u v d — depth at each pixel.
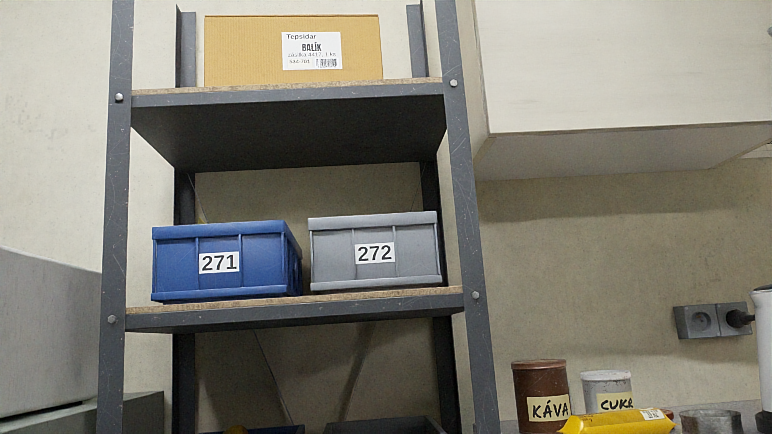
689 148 1.128
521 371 0.996
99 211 1.208
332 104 0.918
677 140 1.072
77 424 0.771
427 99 0.924
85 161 1.230
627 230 1.260
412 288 0.865
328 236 0.870
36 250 1.184
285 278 0.875
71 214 1.204
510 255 1.234
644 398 1.183
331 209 1.235
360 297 0.835
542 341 1.198
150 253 1.195
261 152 1.119
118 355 0.794
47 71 1.269
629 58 1.012
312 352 1.168
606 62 1.008
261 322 0.871
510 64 0.997
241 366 1.155
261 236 0.865
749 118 0.999
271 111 0.928
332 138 1.070
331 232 0.872
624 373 1.011
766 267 1.258
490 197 1.260
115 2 0.909
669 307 1.227
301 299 0.830
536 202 1.263
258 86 0.897
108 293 0.811
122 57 0.890
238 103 0.889
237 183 1.237
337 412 1.146
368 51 0.976
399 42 1.330
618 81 1.001
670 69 1.011
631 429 0.830
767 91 1.012
